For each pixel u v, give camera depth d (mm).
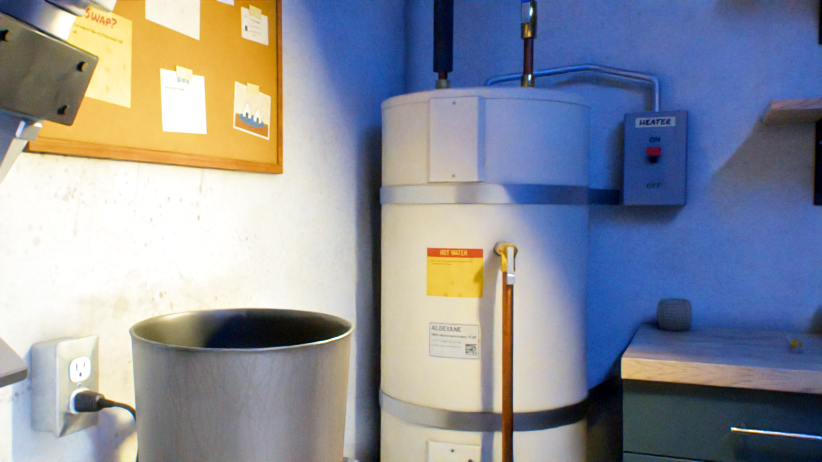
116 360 1136
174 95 1229
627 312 2023
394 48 2123
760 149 1912
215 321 887
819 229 1875
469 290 1642
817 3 1866
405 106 1711
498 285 1637
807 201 1881
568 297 1705
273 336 891
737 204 1931
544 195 1651
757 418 1492
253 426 655
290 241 1602
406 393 1724
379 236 2043
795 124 1886
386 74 2073
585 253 1773
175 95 1231
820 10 1860
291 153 1602
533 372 1658
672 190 1911
